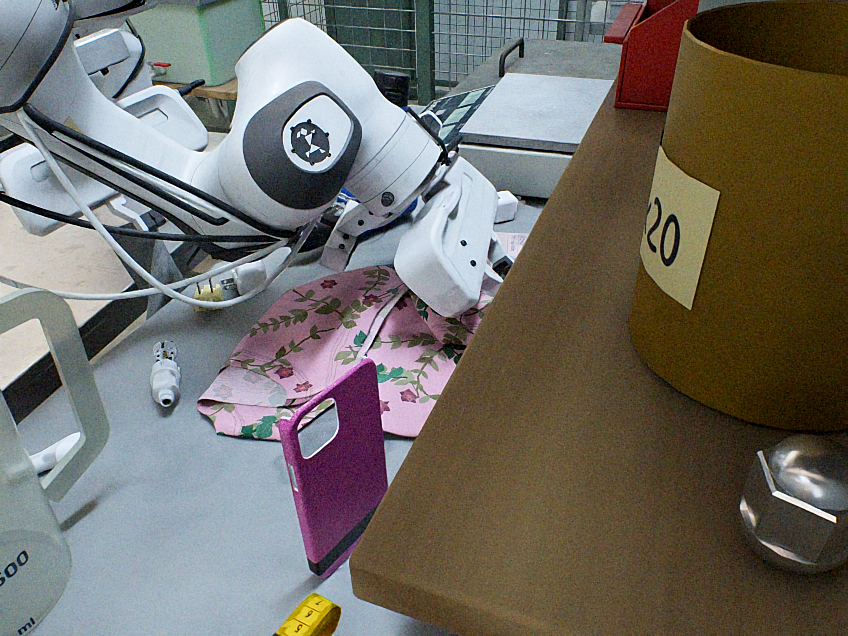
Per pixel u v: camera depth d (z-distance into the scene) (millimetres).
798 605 147
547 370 212
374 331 661
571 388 205
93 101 536
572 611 147
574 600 149
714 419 193
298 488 401
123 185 564
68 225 1068
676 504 169
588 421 194
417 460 183
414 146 599
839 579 151
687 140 172
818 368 174
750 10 198
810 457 141
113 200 672
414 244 595
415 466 181
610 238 280
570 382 207
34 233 642
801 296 164
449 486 175
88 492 523
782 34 204
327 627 420
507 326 232
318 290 715
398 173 596
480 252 645
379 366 631
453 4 3655
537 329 230
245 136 510
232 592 451
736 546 159
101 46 590
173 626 433
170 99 699
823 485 137
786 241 159
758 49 206
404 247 611
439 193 674
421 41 1856
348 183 612
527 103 975
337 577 459
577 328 230
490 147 886
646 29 382
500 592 151
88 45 583
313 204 532
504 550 159
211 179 554
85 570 467
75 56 499
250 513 504
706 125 164
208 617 437
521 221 875
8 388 757
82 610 443
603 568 155
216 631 429
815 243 156
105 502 515
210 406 597
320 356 631
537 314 237
